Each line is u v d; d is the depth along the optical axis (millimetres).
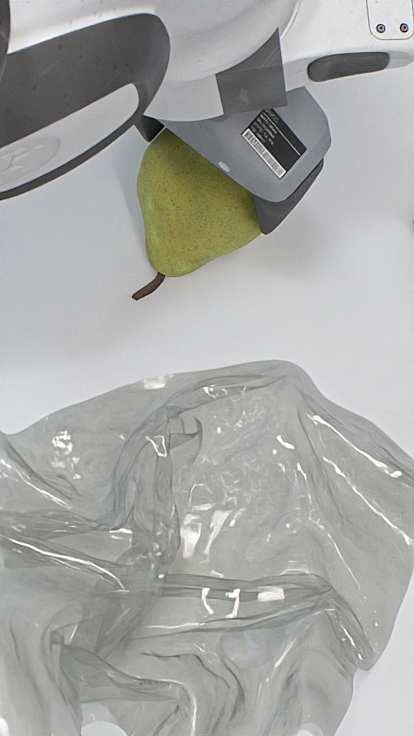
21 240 1000
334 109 1035
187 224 952
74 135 668
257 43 711
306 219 1009
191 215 947
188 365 975
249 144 809
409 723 906
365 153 1025
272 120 809
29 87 635
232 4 663
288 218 1009
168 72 713
